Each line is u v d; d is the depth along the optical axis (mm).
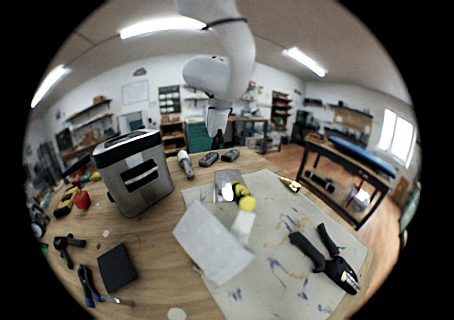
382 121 790
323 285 81
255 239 221
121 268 113
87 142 1208
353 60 507
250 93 2519
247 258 130
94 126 1501
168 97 1957
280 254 179
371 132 1223
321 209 264
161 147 299
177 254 187
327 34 394
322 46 700
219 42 1305
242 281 139
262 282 132
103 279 68
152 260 163
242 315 76
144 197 278
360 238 123
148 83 1681
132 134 303
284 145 3440
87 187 331
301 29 562
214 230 166
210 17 62
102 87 1232
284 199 326
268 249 195
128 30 440
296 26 545
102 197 300
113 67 1130
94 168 1429
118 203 219
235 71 130
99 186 355
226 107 298
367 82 704
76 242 91
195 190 378
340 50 525
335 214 232
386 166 349
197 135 1966
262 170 485
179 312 76
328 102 2324
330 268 101
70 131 1052
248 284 132
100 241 153
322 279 95
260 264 167
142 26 494
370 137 1285
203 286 131
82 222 171
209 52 1695
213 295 115
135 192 251
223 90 171
